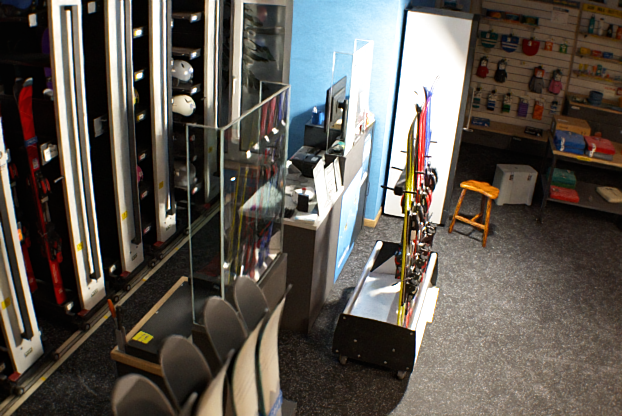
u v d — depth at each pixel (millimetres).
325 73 4879
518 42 7081
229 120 5535
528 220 5663
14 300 2995
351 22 4629
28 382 3188
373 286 4197
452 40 4683
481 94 7616
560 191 5583
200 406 904
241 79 5333
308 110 5065
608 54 6755
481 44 7342
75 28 2984
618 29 6541
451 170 5154
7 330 2965
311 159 4135
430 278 3854
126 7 3400
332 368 3572
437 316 4130
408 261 3252
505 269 4776
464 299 4344
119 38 3507
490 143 7425
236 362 1054
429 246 3661
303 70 4927
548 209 5938
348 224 4535
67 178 3296
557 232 5460
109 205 4107
